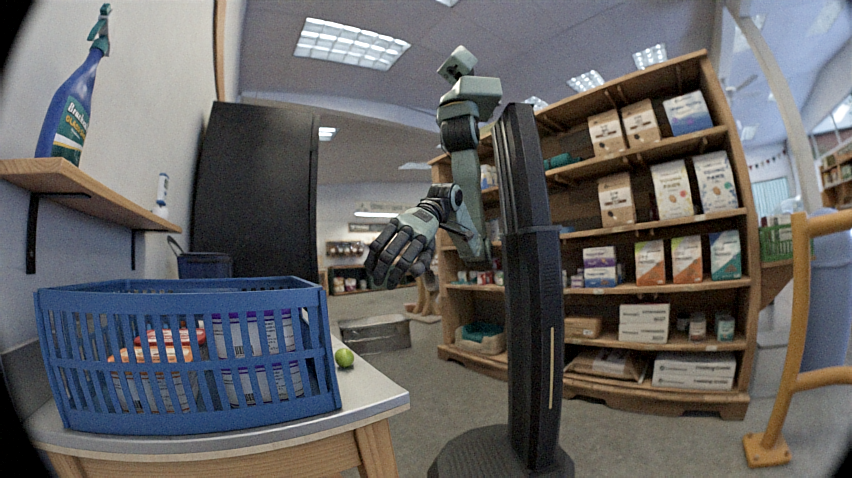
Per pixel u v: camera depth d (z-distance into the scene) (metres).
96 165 0.237
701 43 2.115
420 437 1.205
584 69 3.272
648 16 1.896
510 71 3.299
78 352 0.078
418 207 0.543
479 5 1.978
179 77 0.613
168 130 0.637
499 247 2.019
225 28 1.011
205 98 1.068
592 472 0.726
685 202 1.030
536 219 0.733
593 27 2.269
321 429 0.246
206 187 1.066
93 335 0.142
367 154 5.924
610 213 1.382
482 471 0.678
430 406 1.557
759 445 0.321
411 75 3.099
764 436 0.319
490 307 2.540
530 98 4.244
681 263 1.038
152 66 0.385
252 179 1.248
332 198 7.942
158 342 0.157
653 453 0.686
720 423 0.618
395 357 2.527
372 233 8.717
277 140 1.359
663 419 0.882
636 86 1.249
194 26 0.574
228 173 1.155
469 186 0.849
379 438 0.310
